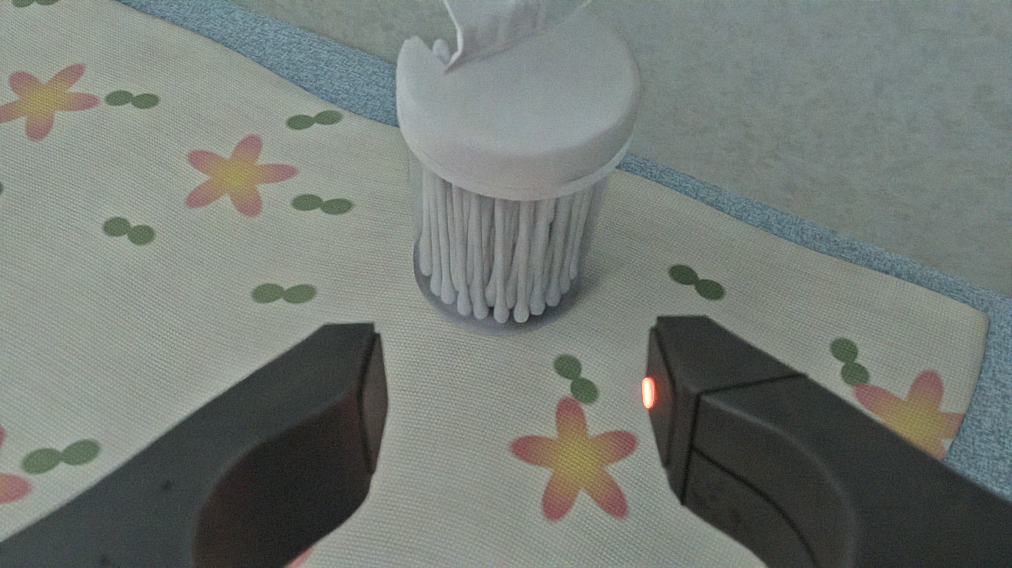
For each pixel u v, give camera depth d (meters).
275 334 0.230
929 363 0.238
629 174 0.272
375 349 0.123
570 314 0.240
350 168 0.265
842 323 0.243
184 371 0.222
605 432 0.220
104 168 0.260
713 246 0.257
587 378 0.228
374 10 0.401
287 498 0.106
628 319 0.240
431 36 0.397
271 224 0.251
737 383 0.109
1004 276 0.357
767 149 0.360
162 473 0.093
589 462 0.215
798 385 0.108
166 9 0.305
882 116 0.321
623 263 0.251
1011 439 0.227
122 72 0.283
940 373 0.236
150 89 0.280
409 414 0.219
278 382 0.111
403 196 0.260
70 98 0.275
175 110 0.275
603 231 0.257
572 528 0.204
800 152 0.353
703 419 0.107
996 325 0.248
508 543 0.201
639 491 0.211
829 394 0.106
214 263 0.242
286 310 0.235
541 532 0.203
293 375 0.113
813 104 0.331
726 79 0.340
